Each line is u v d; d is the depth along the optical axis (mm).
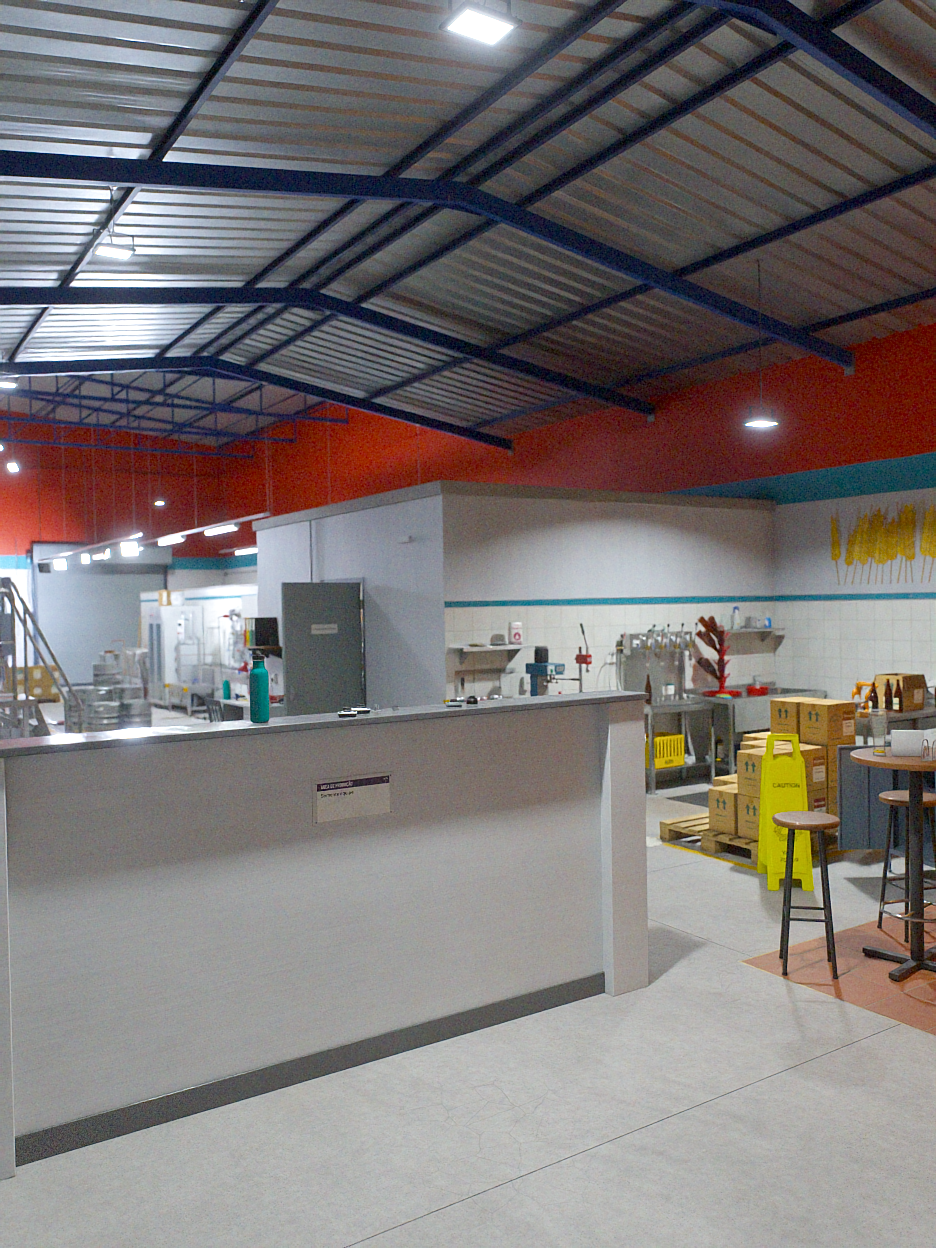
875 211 7529
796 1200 3026
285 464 22376
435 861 4167
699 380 11712
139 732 3537
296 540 11381
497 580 9003
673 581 10186
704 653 10433
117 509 24805
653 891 6270
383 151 6944
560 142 7014
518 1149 3337
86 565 24386
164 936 3556
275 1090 3776
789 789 6322
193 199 7304
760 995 4595
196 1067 3622
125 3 4654
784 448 10847
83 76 5272
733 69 6024
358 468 19486
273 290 9804
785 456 10838
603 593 9681
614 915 4611
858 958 5042
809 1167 3200
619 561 9789
